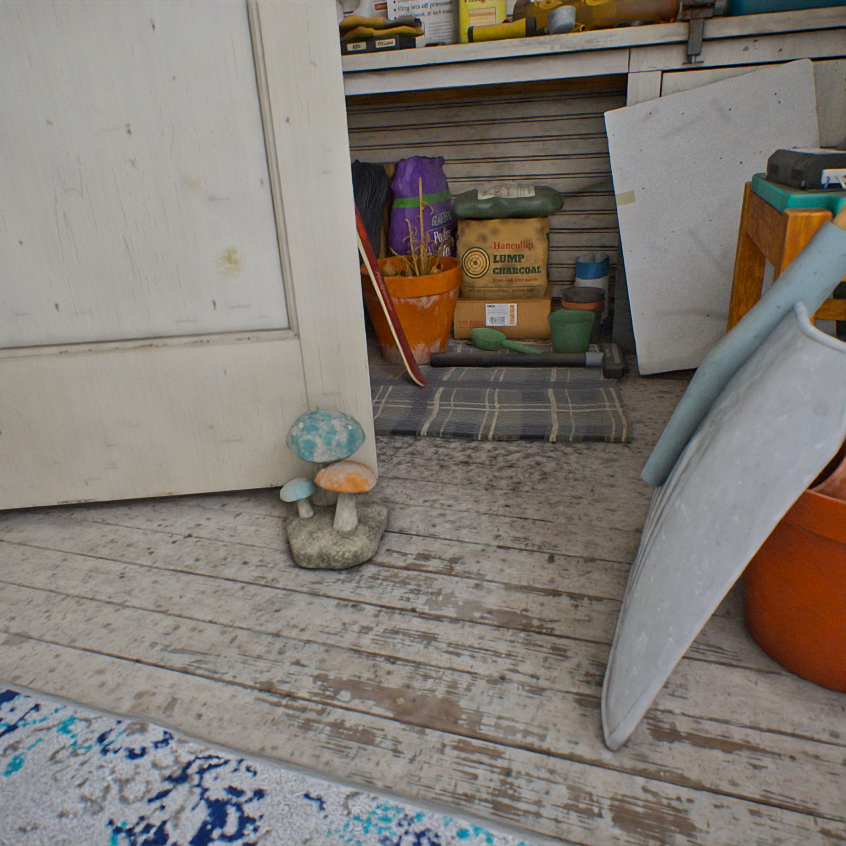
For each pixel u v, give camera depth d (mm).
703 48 1449
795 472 483
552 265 2113
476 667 762
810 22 1348
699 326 1511
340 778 629
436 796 616
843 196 748
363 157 2167
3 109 891
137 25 866
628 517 1032
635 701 608
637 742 658
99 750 663
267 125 914
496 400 1488
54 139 910
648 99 1518
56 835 584
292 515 1017
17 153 913
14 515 1141
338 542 938
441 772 639
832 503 598
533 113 1962
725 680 724
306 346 1033
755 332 602
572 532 1002
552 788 617
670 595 573
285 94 898
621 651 638
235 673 773
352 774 642
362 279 1665
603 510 1055
